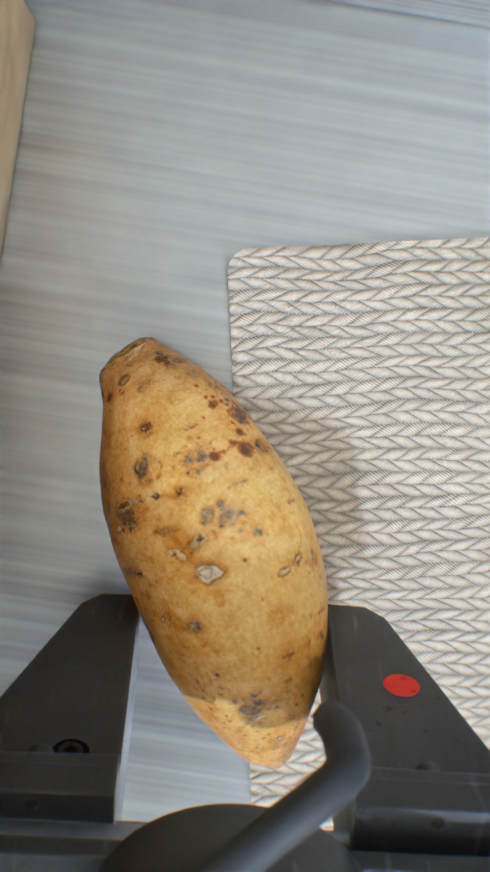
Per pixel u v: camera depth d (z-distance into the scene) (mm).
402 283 354
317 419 356
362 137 354
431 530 359
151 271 356
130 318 356
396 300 354
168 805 367
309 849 243
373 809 263
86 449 359
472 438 357
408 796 267
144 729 365
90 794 262
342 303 354
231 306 353
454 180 355
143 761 366
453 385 356
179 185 354
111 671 310
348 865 249
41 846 256
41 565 361
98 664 312
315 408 356
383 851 268
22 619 362
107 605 335
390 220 355
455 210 355
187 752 366
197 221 355
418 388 356
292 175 354
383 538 359
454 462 357
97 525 361
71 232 355
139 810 367
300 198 355
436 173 355
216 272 356
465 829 265
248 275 353
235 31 351
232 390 358
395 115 353
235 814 246
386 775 272
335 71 352
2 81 314
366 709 302
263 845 158
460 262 353
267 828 159
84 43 351
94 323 356
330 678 324
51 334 357
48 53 351
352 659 320
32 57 351
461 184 355
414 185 355
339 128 353
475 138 354
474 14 339
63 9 350
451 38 352
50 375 357
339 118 353
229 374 358
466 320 355
